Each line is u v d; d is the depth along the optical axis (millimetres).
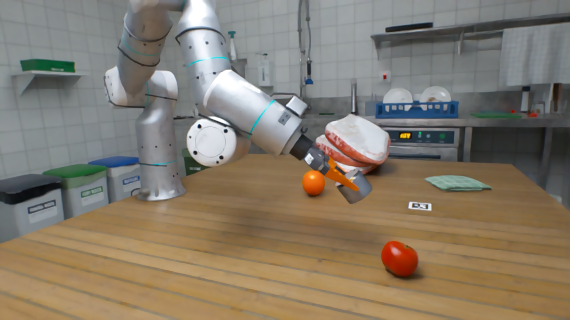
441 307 489
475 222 797
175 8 758
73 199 2291
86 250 722
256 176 1340
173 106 1095
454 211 874
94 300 538
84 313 506
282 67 3002
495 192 1021
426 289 535
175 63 3501
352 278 575
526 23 2103
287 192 1102
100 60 2831
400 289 537
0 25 2166
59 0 2499
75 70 2636
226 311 498
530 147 2332
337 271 599
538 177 2346
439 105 2194
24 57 2302
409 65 2558
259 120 621
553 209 862
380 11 2571
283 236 757
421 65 2523
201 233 791
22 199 1977
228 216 898
